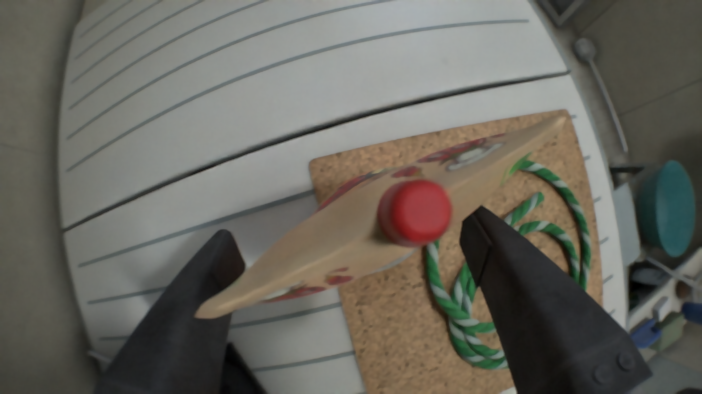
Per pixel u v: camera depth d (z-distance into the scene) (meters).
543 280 0.058
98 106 0.256
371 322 0.226
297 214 0.239
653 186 0.468
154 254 0.237
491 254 0.076
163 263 0.236
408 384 0.219
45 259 0.211
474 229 0.086
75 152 0.251
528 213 0.232
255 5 0.262
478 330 0.205
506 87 0.248
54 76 0.256
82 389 0.189
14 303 0.149
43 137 0.236
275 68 0.252
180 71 0.256
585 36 0.811
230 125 0.248
